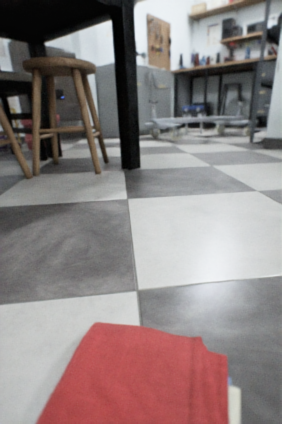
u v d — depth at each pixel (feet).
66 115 8.236
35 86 3.279
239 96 11.757
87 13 3.609
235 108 13.615
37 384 0.795
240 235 1.719
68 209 2.281
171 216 2.068
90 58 8.573
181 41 13.193
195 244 1.617
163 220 1.995
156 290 1.205
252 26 11.318
